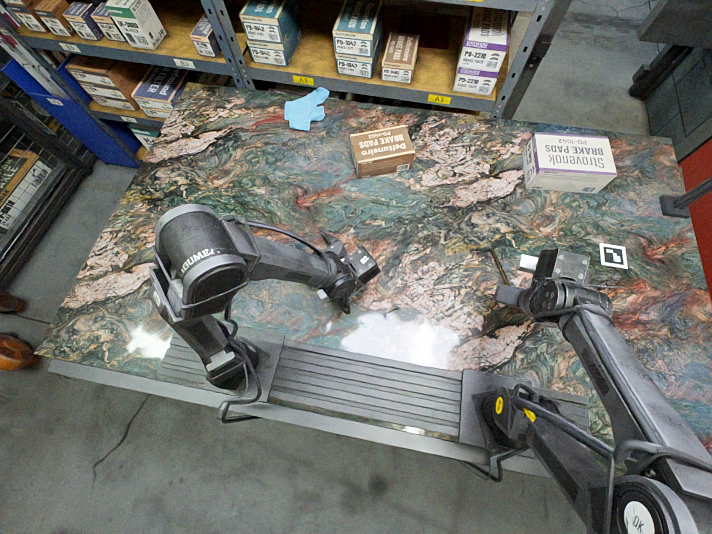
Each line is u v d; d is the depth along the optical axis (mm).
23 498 1316
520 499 1278
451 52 1127
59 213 1859
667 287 745
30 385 1489
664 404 279
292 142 942
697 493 213
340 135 949
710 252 1310
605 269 766
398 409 620
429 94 1060
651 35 1670
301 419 656
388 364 653
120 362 706
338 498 1292
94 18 1125
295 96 1017
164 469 1345
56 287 1678
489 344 704
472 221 825
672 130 1821
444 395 628
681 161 1617
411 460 1338
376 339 713
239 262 302
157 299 331
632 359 328
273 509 1283
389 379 642
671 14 1576
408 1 1216
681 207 807
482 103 1048
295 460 1347
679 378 668
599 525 252
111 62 1376
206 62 1142
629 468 259
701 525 197
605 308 400
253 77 1155
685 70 1815
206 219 314
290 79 1128
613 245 790
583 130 936
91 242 1779
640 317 719
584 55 2288
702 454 240
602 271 764
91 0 1299
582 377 673
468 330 716
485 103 1045
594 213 827
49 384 1489
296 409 664
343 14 993
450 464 1330
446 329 718
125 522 1276
